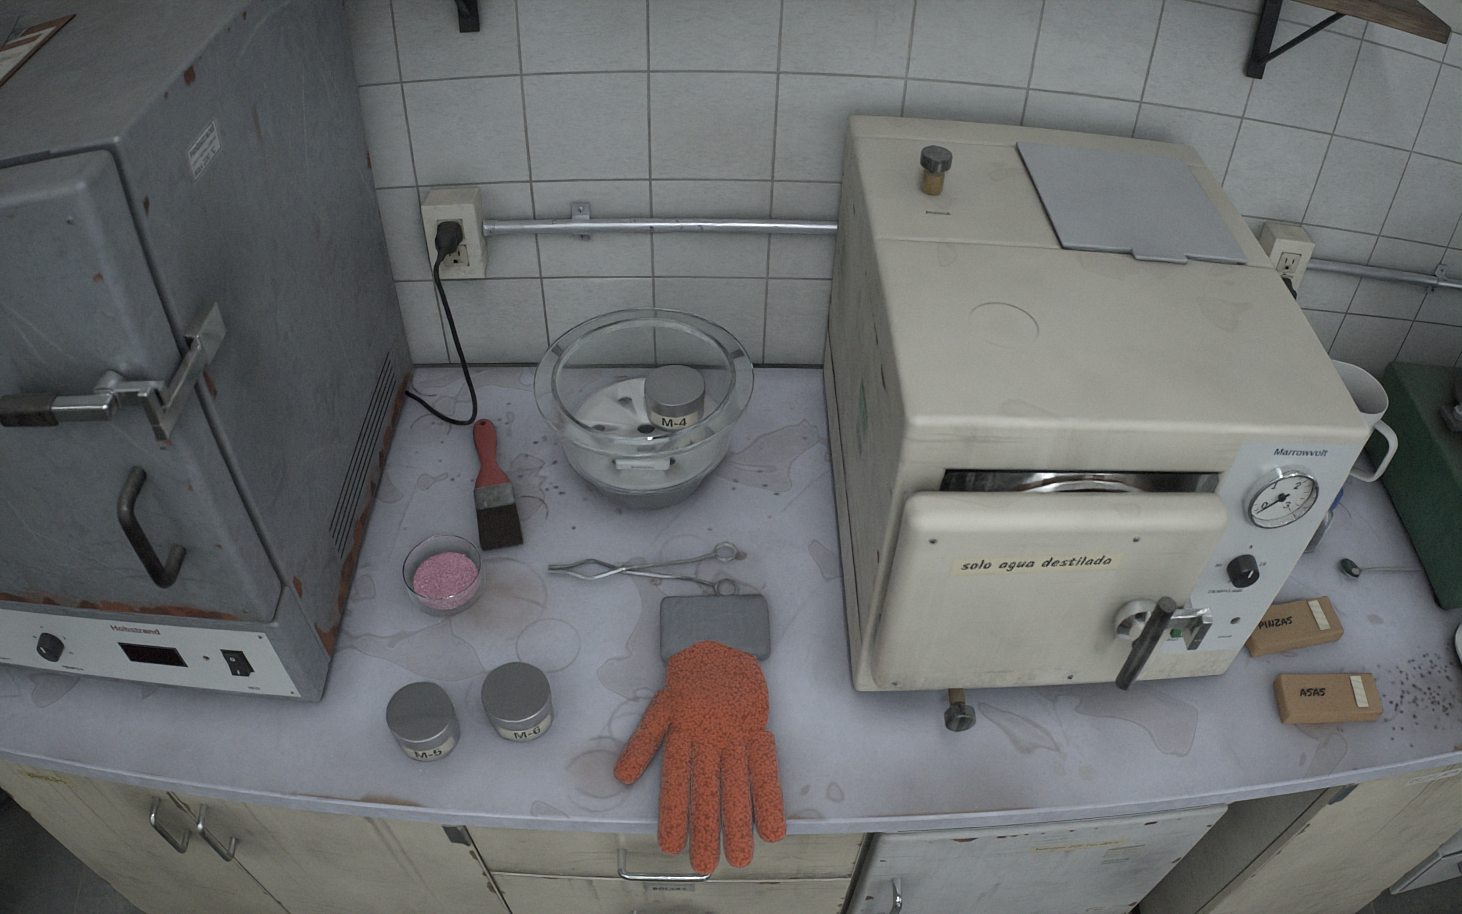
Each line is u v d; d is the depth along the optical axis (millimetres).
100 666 973
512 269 1323
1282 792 1033
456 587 1151
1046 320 877
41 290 595
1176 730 1069
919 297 889
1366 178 1214
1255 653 1129
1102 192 1031
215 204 746
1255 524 870
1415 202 1237
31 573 836
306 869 1177
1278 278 957
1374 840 1280
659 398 1224
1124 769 1036
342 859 1139
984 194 1019
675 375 1254
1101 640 921
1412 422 1251
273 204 868
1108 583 856
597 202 1254
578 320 1391
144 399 637
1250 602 981
